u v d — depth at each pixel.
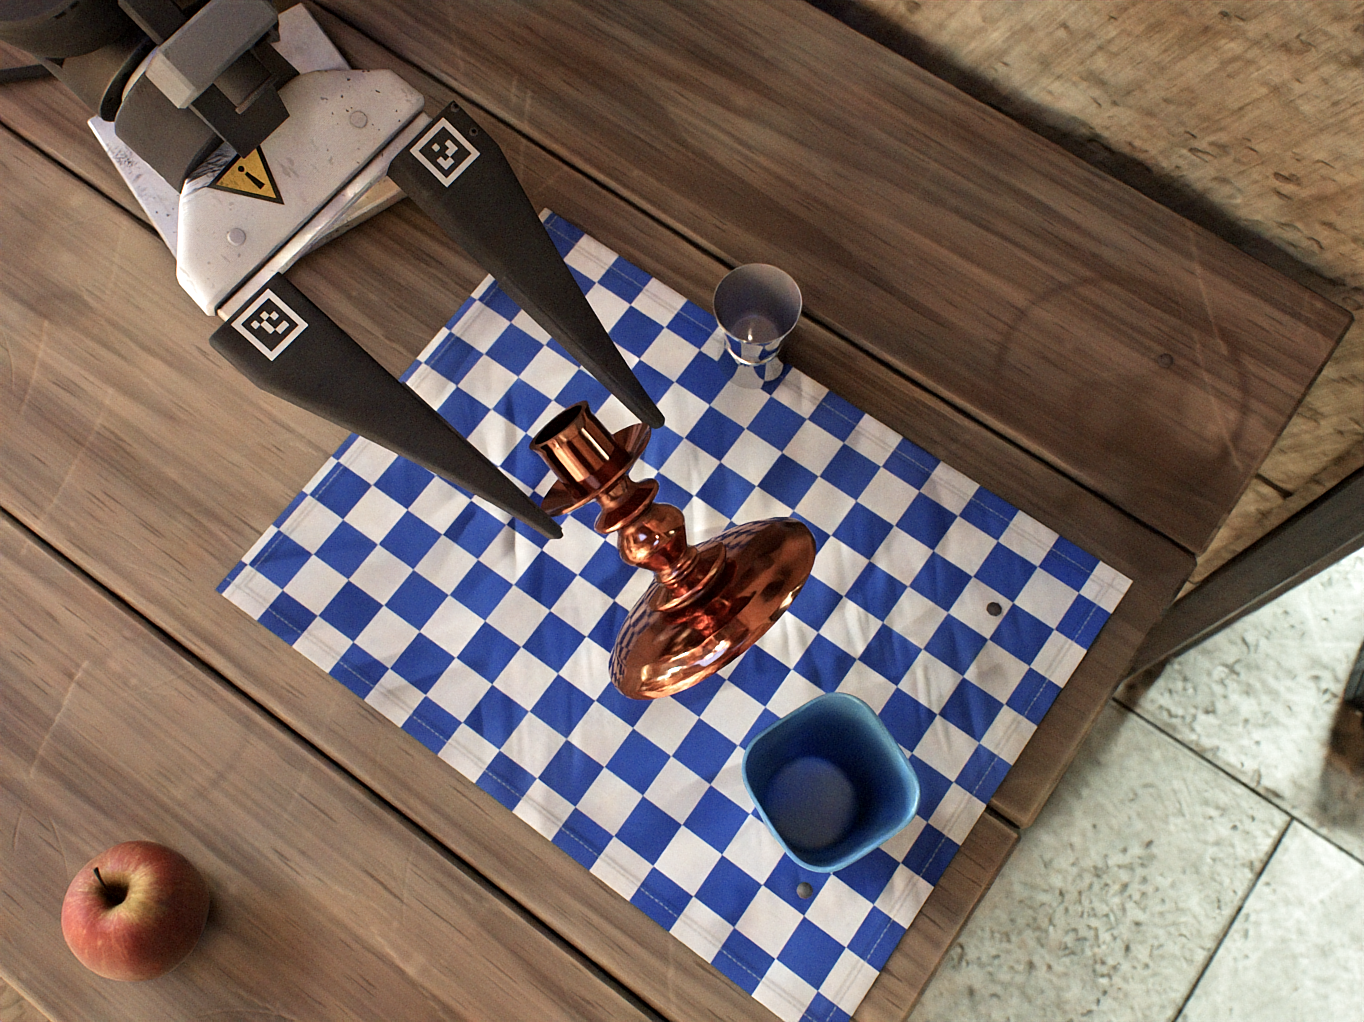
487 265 0.503
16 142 0.775
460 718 0.665
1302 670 1.532
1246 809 1.485
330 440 0.714
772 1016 0.621
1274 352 0.721
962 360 0.723
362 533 0.697
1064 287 0.735
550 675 0.671
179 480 0.708
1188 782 1.495
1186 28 0.669
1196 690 1.526
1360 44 0.613
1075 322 0.728
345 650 0.677
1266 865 1.470
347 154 0.476
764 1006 0.622
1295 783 1.492
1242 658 1.537
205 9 0.395
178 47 0.392
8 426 0.720
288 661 0.677
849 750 0.622
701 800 0.651
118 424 0.719
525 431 0.713
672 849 0.644
